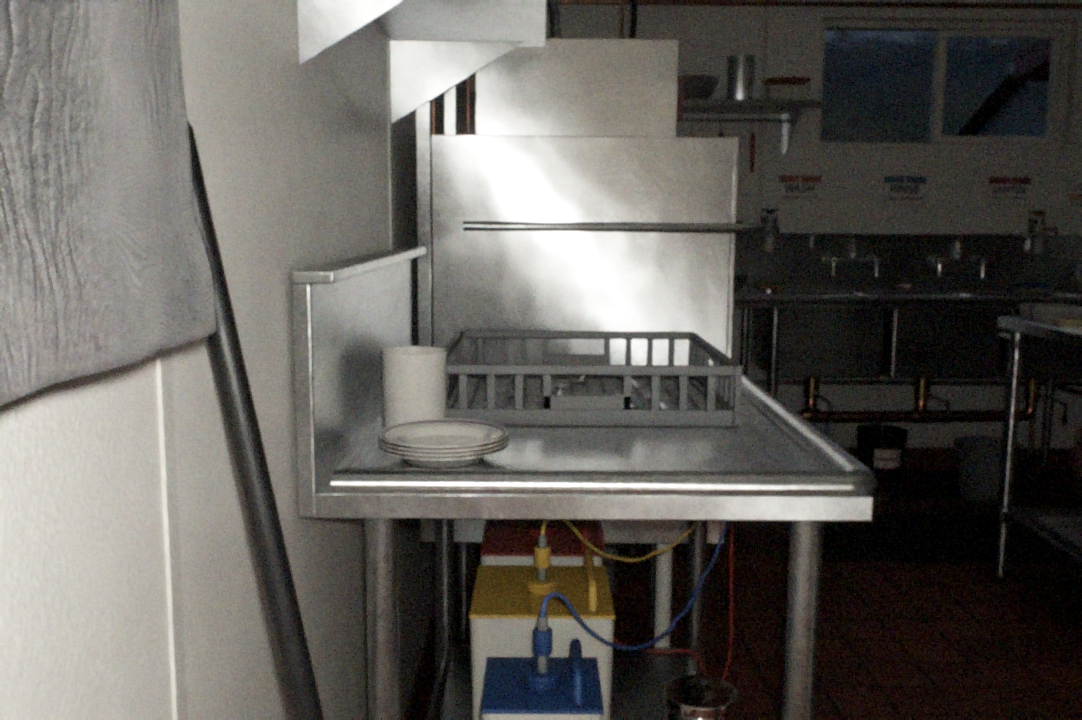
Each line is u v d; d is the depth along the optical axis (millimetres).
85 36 442
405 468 1335
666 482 1213
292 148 1190
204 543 884
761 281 4773
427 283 2143
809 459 1403
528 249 2137
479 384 1926
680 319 2160
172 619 800
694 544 2153
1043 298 4118
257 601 1053
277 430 1130
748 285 4776
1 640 550
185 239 578
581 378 1966
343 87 1496
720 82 4668
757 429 1600
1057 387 4743
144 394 747
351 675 1592
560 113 2154
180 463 824
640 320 2160
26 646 577
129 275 499
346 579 1545
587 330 2162
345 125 1513
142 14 529
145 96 532
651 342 2084
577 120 2156
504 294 2150
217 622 922
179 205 570
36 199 421
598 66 2141
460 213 2125
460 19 1740
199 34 863
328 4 1207
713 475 1219
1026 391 4501
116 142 474
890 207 4755
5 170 403
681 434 1559
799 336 4235
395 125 2037
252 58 1022
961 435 4912
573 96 2149
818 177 4727
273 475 1114
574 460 1386
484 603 1663
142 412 744
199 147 865
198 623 870
